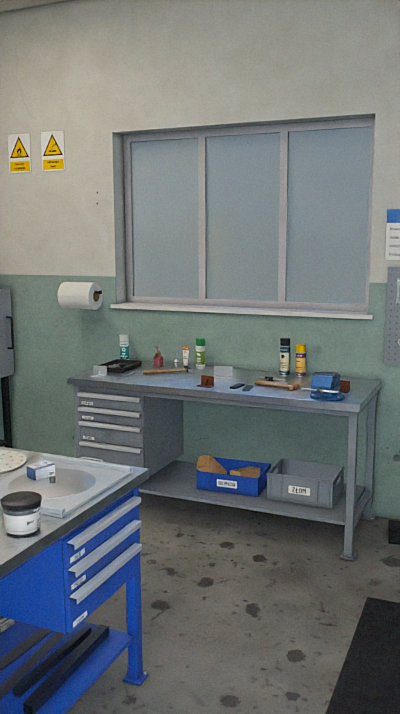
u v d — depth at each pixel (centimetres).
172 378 437.5
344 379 432.1
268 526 431.4
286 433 462.3
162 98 459.9
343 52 408.9
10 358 537.5
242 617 328.2
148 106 464.9
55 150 499.4
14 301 536.0
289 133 447.7
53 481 248.2
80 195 497.4
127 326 498.6
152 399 436.8
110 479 252.7
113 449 435.2
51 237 513.2
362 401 374.7
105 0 465.1
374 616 327.3
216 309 465.7
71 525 220.7
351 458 377.3
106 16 466.7
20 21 494.4
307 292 460.0
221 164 469.8
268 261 467.5
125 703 267.4
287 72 424.0
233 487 428.5
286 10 418.2
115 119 476.4
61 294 485.7
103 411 433.6
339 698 269.1
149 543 408.2
